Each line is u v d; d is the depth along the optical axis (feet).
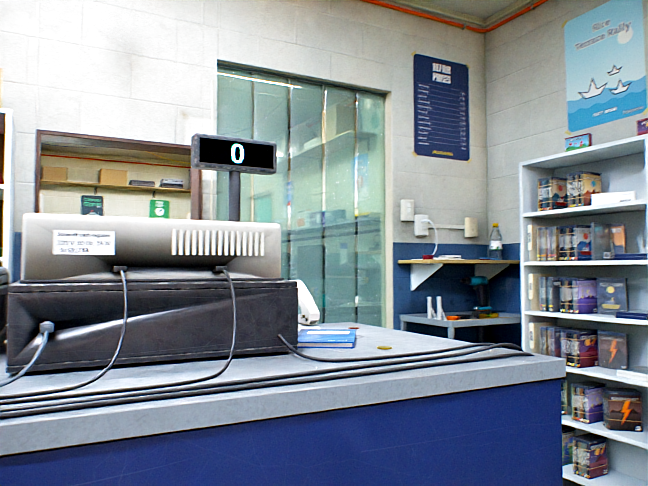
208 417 1.638
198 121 8.205
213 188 8.274
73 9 7.446
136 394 1.665
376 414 1.933
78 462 1.479
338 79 9.388
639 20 8.172
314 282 17.773
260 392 1.744
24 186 7.087
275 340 2.472
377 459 1.928
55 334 2.054
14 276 6.994
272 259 2.586
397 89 9.973
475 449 2.143
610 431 7.664
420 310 10.026
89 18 7.538
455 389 2.090
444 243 10.361
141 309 2.203
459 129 10.631
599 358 8.216
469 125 10.768
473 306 10.634
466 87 10.762
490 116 10.882
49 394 1.720
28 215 2.120
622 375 7.482
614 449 8.351
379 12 9.850
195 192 8.273
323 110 17.239
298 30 9.061
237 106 16.802
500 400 2.215
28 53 7.168
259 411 1.714
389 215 9.894
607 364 8.097
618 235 7.990
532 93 9.950
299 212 17.665
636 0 8.219
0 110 5.986
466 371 2.120
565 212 8.332
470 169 10.735
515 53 10.329
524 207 9.049
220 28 8.431
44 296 2.041
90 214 23.518
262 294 2.451
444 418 2.076
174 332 2.261
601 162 8.636
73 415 1.472
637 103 8.176
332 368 2.074
